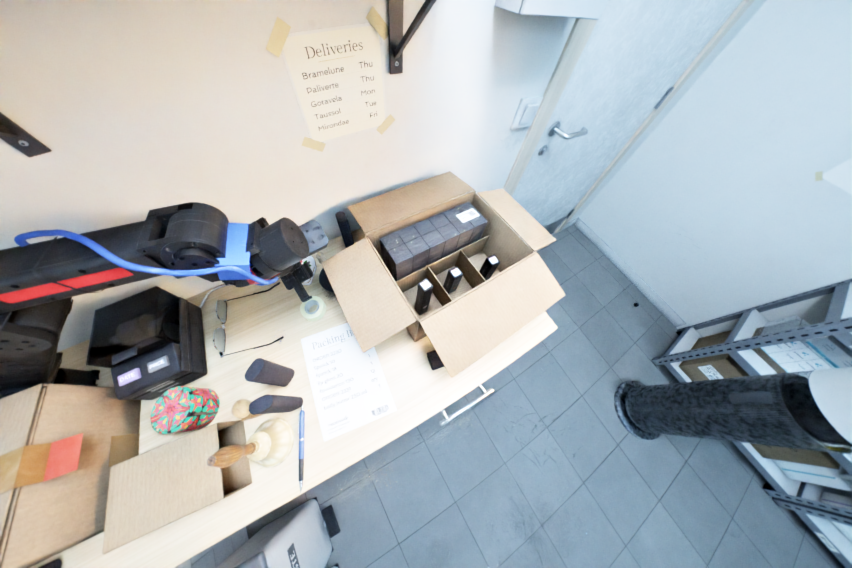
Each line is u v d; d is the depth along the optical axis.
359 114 0.410
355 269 0.438
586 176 1.239
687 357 1.152
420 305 0.491
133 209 0.330
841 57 0.643
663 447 1.102
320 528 0.841
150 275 0.230
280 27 0.264
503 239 0.541
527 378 1.273
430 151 0.569
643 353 1.374
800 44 0.700
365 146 0.471
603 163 1.216
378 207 0.516
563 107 0.673
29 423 0.250
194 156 0.325
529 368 1.302
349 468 1.013
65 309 0.249
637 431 1.124
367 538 0.883
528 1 0.316
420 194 0.543
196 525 0.320
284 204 0.479
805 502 0.873
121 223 0.334
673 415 0.927
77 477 0.273
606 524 0.934
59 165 0.247
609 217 1.639
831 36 0.643
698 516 0.949
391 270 0.517
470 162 0.675
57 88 0.205
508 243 0.532
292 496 0.353
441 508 0.953
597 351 1.369
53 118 0.218
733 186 1.008
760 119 0.854
